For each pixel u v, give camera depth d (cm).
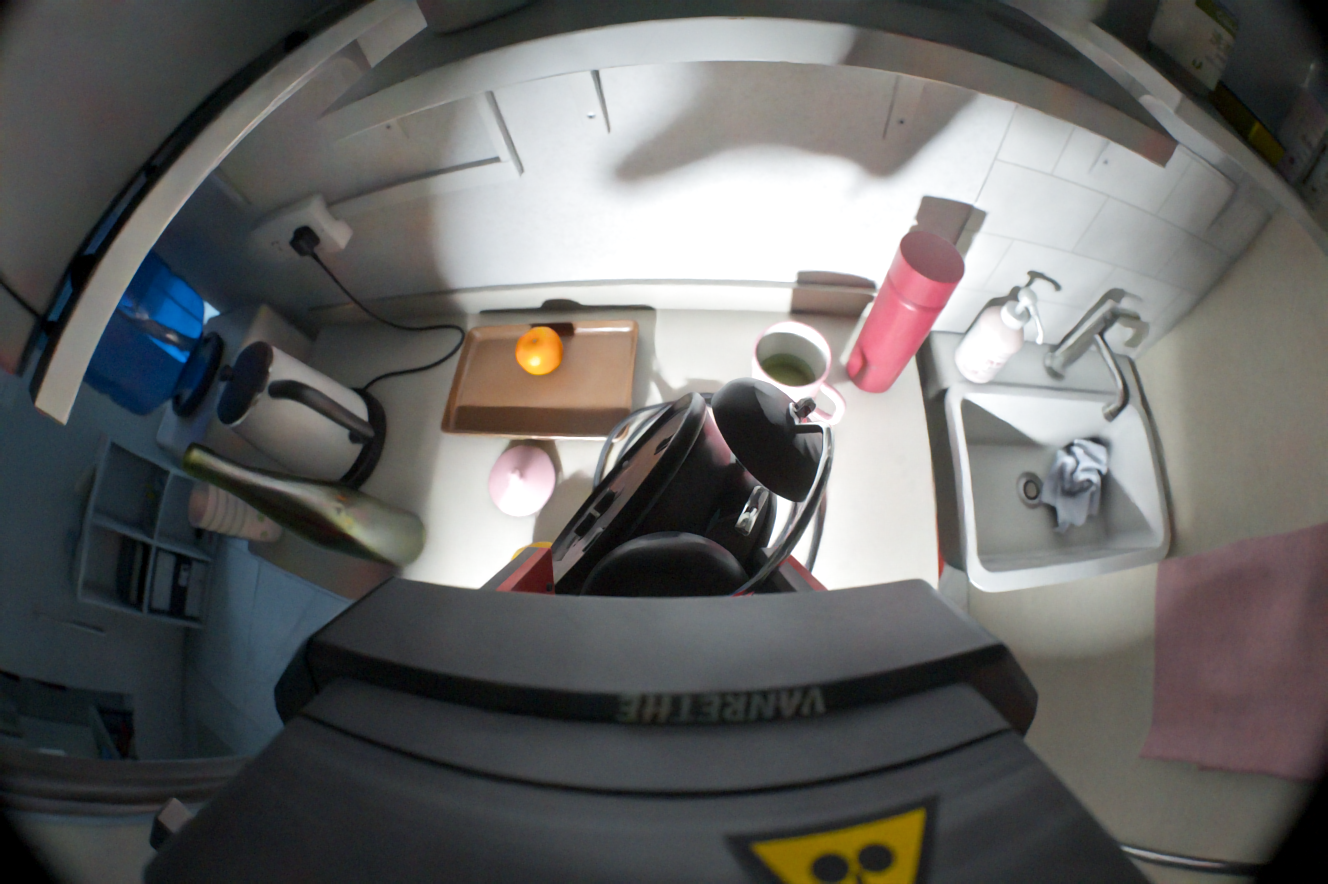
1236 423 23.6
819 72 27.7
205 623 128.3
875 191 37.8
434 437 55.8
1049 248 36.3
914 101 26.7
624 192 43.1
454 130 35.9
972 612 100.8
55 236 5.3
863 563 41.9
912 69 11.9
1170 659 25.0
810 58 12.8
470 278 58.5
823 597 5.8
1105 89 9.5
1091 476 49.2
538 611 5.6
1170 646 25.9
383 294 62.9
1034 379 50.0
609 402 53.9
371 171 39.9
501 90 32.0
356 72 26.5
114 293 8.4
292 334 66.7
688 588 10.3
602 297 58.5
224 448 51.7
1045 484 53.8
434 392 59.1
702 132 35.4
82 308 6.8
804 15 11.6
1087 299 40.9
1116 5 10.1
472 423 55.4
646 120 34.8
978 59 10.4
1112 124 9.5
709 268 52.8
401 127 34.3
